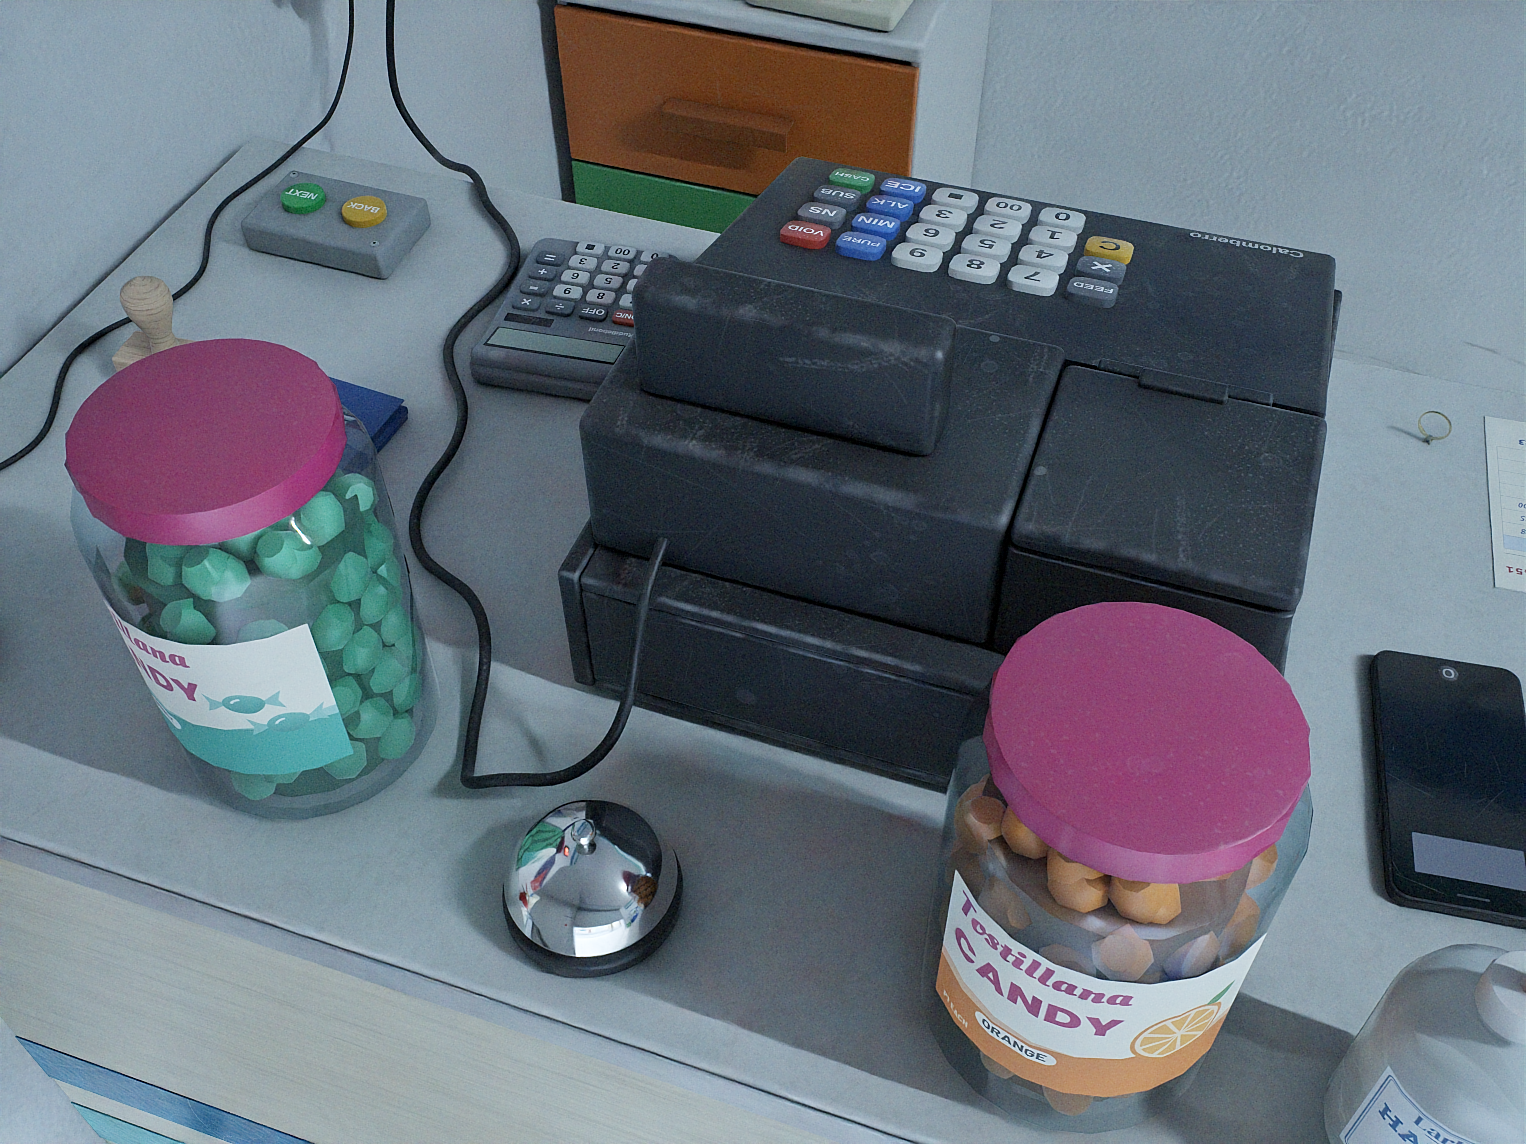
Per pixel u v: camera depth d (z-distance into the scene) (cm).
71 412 94.9
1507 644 81.8
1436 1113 55.6
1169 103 182.6
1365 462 91.2
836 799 75.4
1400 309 192.0
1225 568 61.5
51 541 87.5
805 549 68.6
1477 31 165.3
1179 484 64.7
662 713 79.0
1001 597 66.8
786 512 67.3
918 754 73.6
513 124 161.6
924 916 71.0
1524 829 73.0
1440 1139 56.3
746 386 66.0
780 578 70.7
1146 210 193.8
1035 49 183.3
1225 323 76.1
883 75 151.3
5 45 94.0
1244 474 65.1
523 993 68.5
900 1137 64.5
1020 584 65.5
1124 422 67.3
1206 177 187.8
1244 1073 65.9
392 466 91.5
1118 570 63.1
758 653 72.1
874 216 83.1
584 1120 85.3
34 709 79.5
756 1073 66.0
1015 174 196.3
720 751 77.3
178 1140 119.6
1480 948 58.1
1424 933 70.4
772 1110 66.6
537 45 162.7
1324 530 87.5
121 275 104.2
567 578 73.0
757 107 158.9
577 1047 69.1
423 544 87.2
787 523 67.8
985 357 70.4
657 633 73.7
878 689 71.0
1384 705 78.0
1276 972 69.1
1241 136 182.5
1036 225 85.1
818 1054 66.5
